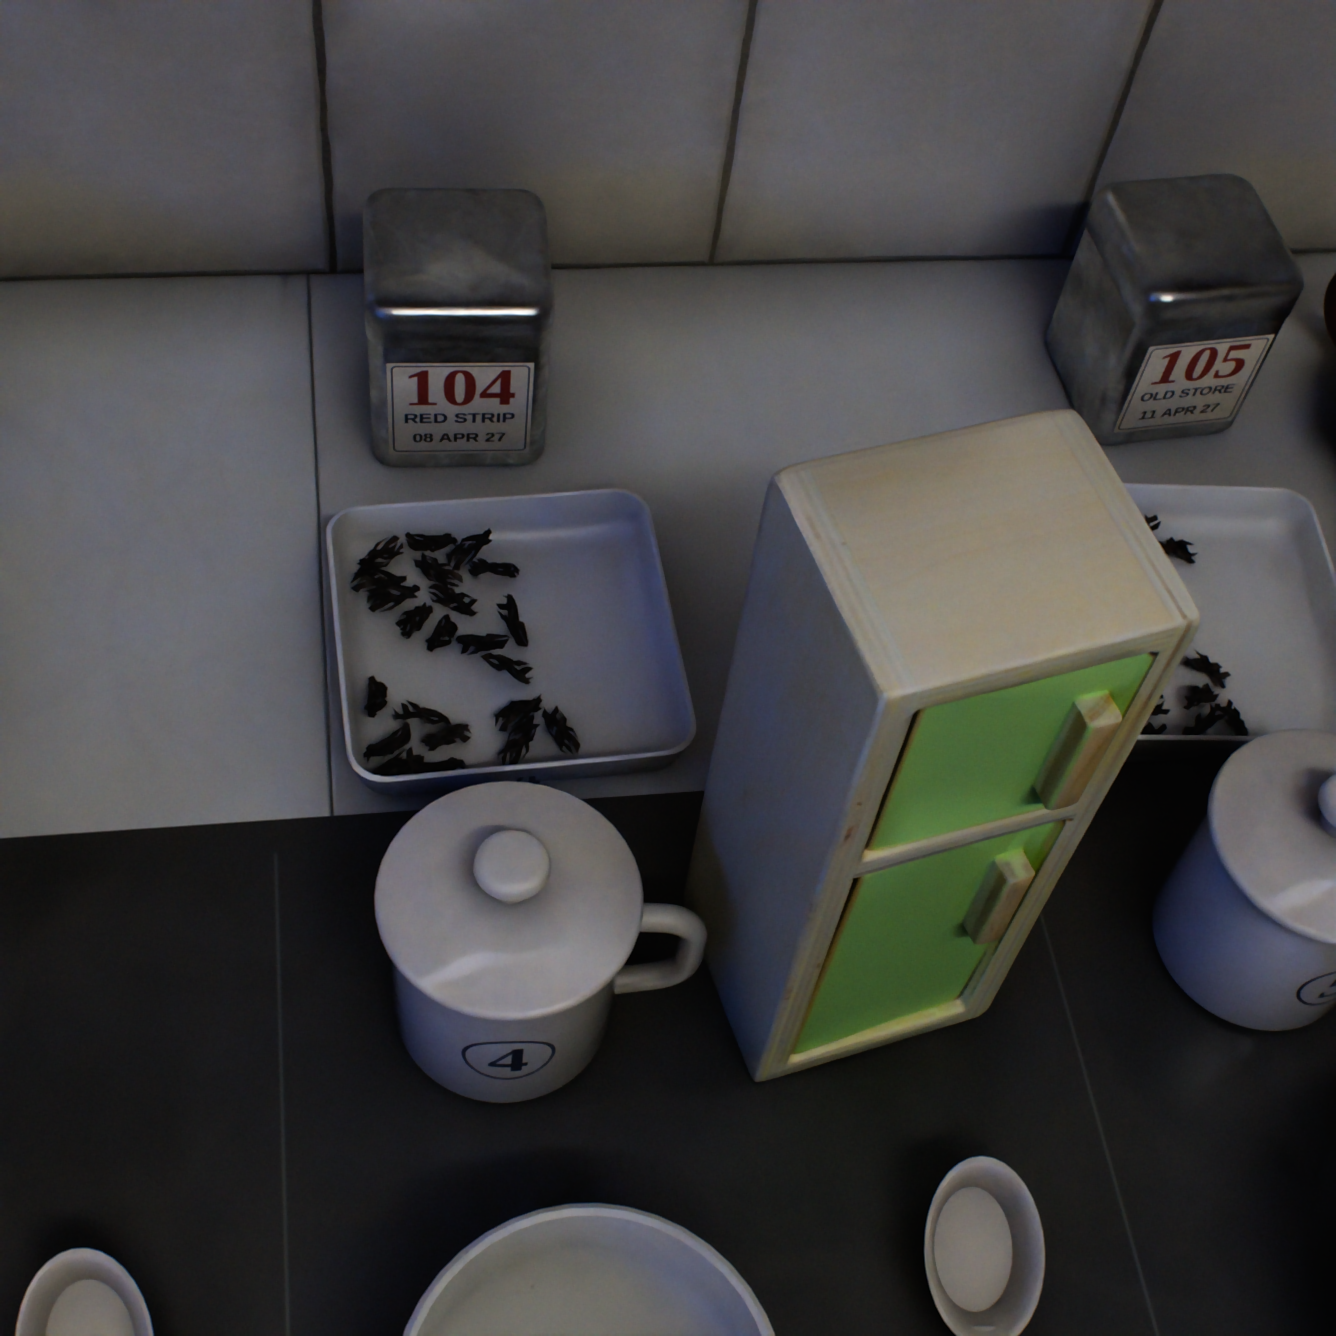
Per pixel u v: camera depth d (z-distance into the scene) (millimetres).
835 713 417
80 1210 520
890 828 448
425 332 625
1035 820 469
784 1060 551
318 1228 524
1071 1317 531
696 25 663
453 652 635
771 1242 534
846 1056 567
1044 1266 519
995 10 675
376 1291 516
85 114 658
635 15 656
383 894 505
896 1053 571
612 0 650
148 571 645
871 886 470
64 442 674
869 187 736
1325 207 780
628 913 509
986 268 775
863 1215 542
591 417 706
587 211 726
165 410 687
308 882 584
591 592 656
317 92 664
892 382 733
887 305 757
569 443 698
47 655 622
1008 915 501
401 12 642
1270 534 701
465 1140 542
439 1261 522
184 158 680
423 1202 531
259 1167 532
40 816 588
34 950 562
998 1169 523
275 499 669
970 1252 529
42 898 572
